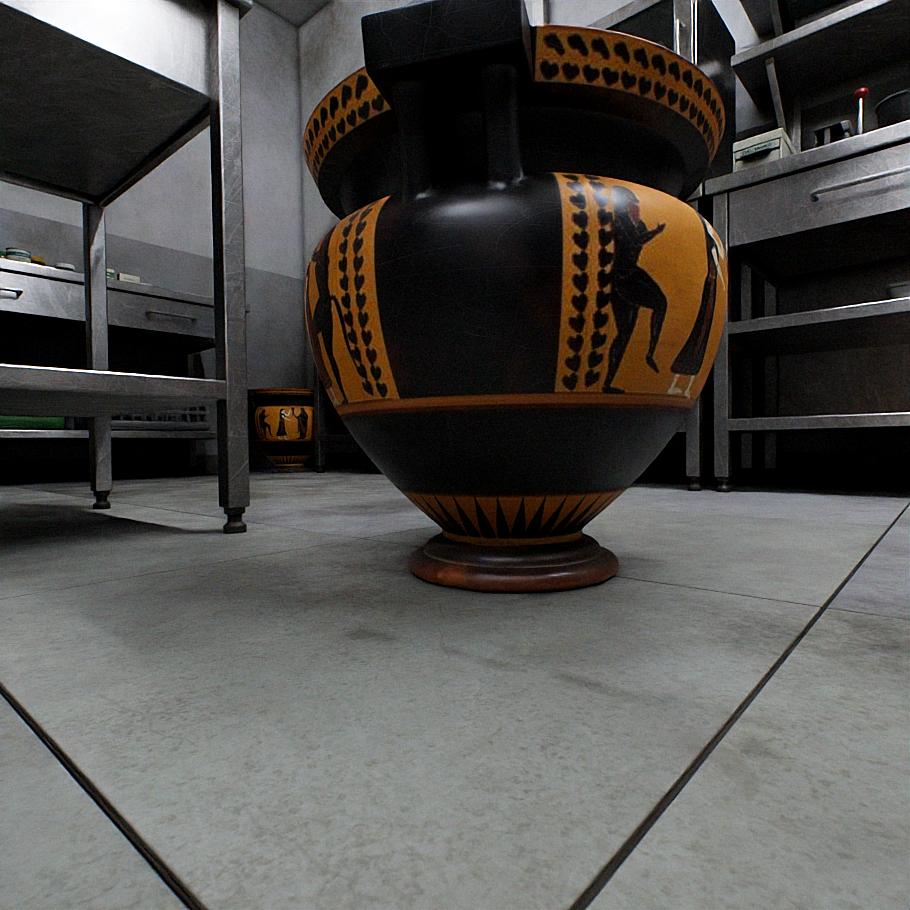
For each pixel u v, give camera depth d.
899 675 0.345
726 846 0.202
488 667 0.366
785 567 0.641
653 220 0.452
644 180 0.514
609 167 0.491
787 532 0.884
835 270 1.876
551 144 0.476
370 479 2.430
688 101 0.489
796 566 0.646
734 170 1.624
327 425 3.130
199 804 0.229
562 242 0.431
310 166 0.606
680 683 0.338
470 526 0.581
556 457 0.500
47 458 2.791
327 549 0.793
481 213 0.435
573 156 0.480
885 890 0.181
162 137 1.086
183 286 3.274
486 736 0.280
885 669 0.354
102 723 0.298
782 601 0.510
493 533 0.579
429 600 0.526
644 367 0.474
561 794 0.233
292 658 0.386
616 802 0.227
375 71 0.423
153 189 3.151
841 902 0.176
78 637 0.436
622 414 0.490
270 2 3.606
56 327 2.516
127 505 1.454
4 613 0.503
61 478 2.833
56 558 0.755
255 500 1.542
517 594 0.542
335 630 0.444
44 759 0.265
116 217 3.015
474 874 0.190
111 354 2.999
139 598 0.547
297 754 0.266
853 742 0.269
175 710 0.312
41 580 0.629
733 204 1.550
